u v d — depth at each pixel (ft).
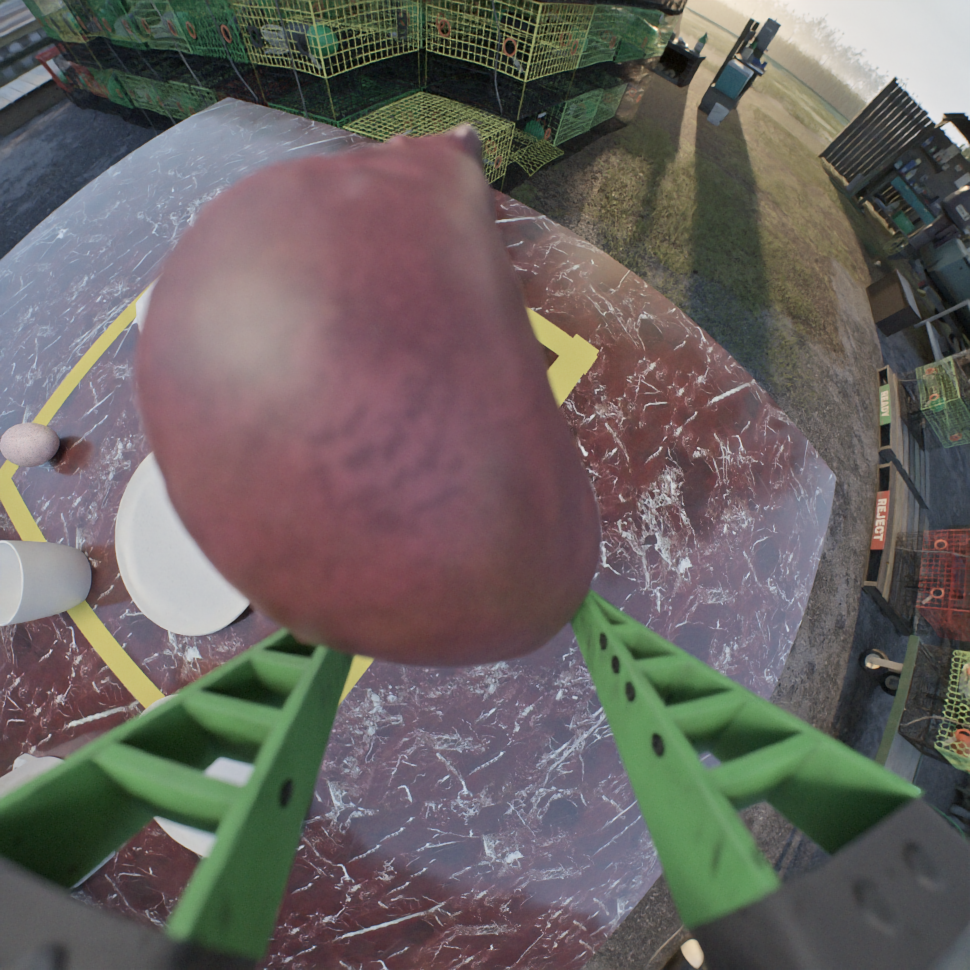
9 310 0.869
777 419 1.354
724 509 1.189
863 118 9.053
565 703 0.957
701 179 7.076
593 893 0.785
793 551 1.216
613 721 0.189
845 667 4.467
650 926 2.941
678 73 9.686
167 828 0.594
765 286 6.240
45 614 0.593
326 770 0.800
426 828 0.796
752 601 1.130
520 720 0.928
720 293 5.737
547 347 1.204
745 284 6.050
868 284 8.346
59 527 0.779
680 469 1.188
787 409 5.387
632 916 2.978
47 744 0.590
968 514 6.892
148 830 0.607
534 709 0.941
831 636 4.541
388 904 0.693
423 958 0.640
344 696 0.869
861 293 7.883
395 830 0.779
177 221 1.112
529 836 0.829
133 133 4.734
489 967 0.655
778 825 3.585
